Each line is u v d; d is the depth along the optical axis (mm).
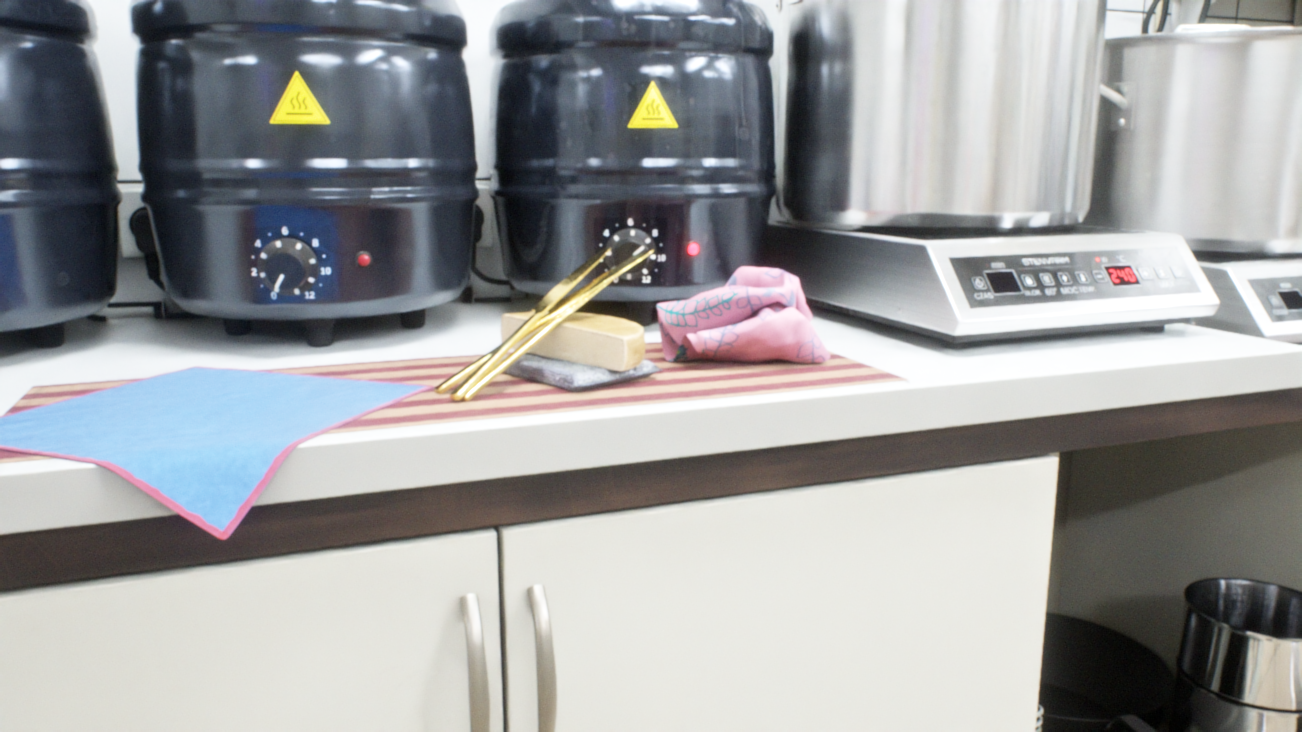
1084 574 1644
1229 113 1134
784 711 820
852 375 830
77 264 886
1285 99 1119
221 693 656
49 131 841
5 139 808
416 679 702
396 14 881
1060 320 936
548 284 1036
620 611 748
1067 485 1659
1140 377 876
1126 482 1546
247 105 845
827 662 826
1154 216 1191
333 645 676
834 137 1053
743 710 805
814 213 1093
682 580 761
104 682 628
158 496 592
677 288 1019
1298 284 1099
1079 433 879
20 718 615
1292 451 1284
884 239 990
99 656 624
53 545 602
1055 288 948
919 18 983
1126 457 1543
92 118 894
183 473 601
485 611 711
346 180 875
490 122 1072
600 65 961
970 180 1004
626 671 759
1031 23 979
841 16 1026
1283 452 1296
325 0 844
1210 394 911
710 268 1029
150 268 1073
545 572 720
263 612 655
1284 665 1165
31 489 582
